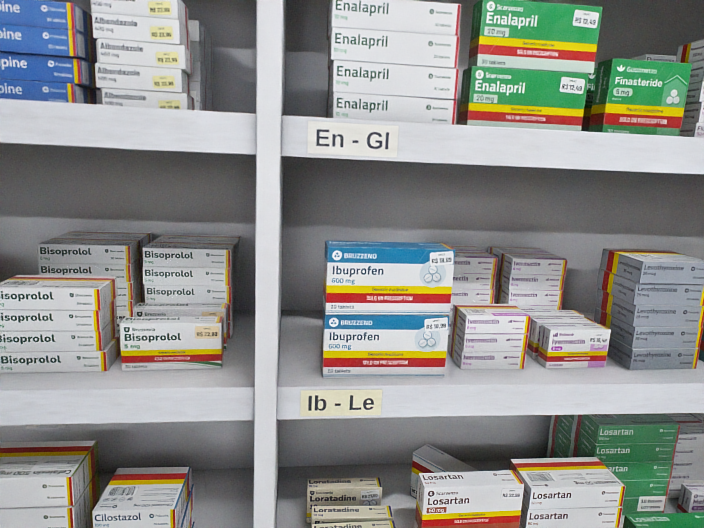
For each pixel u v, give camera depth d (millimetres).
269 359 422
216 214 619
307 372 474
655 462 624
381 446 712
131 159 595
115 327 488
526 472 550
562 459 577
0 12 381
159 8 401
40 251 511
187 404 429
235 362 488
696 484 640
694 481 670
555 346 504
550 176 659
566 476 547
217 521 593
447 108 426
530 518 532
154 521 483
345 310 451
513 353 499
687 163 437
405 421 708
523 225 669
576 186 666
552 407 472
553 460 575
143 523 483
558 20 427
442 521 514
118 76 405
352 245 447
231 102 595
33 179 587
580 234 681
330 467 703
